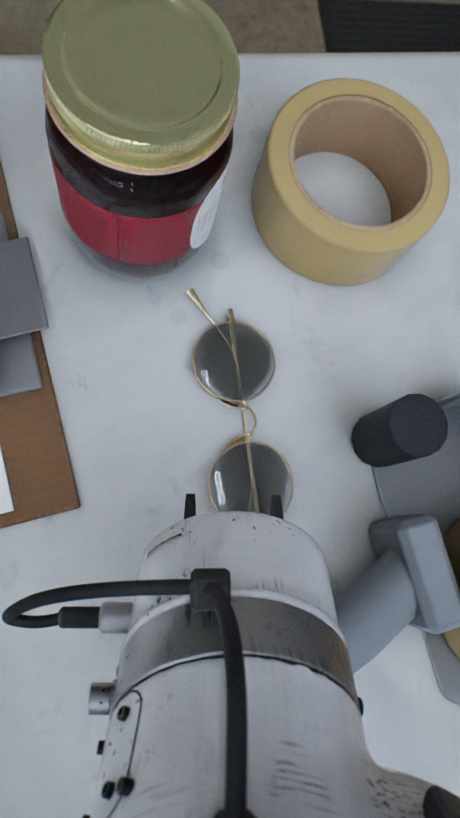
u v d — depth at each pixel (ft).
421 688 1.062
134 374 1.081
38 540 0.997
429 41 4.421
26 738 0.937
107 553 1.012
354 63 1.304
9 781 0.922
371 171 1.256
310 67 1.281
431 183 1.090
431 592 0.944
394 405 0.975
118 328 1.093
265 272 1.168
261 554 0.704
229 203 1.183
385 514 1.114
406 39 4.386
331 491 1.104
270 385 1.124
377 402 1.156
